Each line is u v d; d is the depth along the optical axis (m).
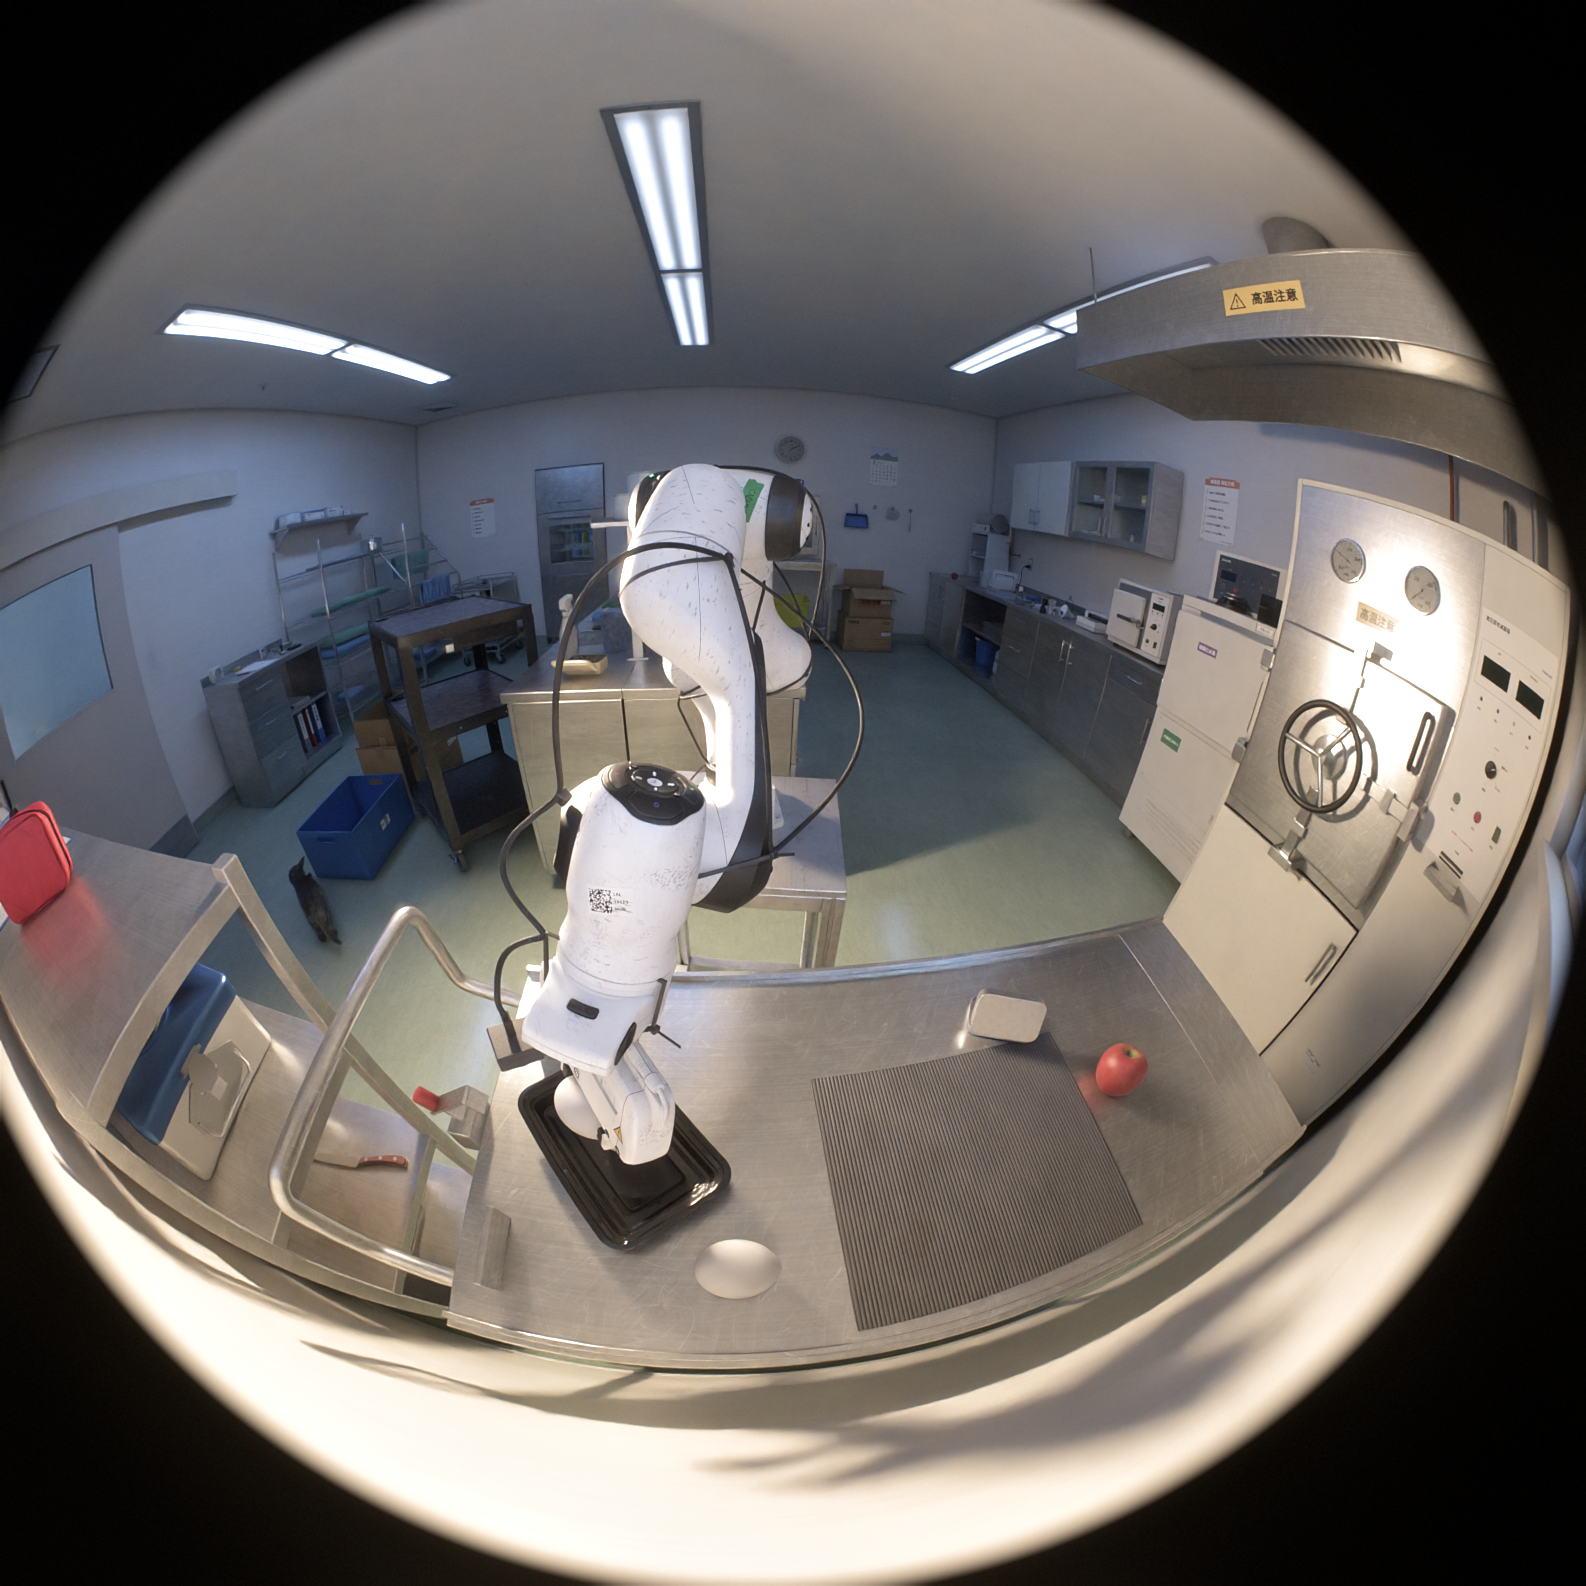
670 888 0.306
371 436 3.278
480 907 1.808
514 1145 0.425
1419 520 0.365
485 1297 0.256
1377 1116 0.199
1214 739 1.601
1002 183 0.767
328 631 3.265
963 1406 0.153
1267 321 0.459
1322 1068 0.653
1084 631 2.866
